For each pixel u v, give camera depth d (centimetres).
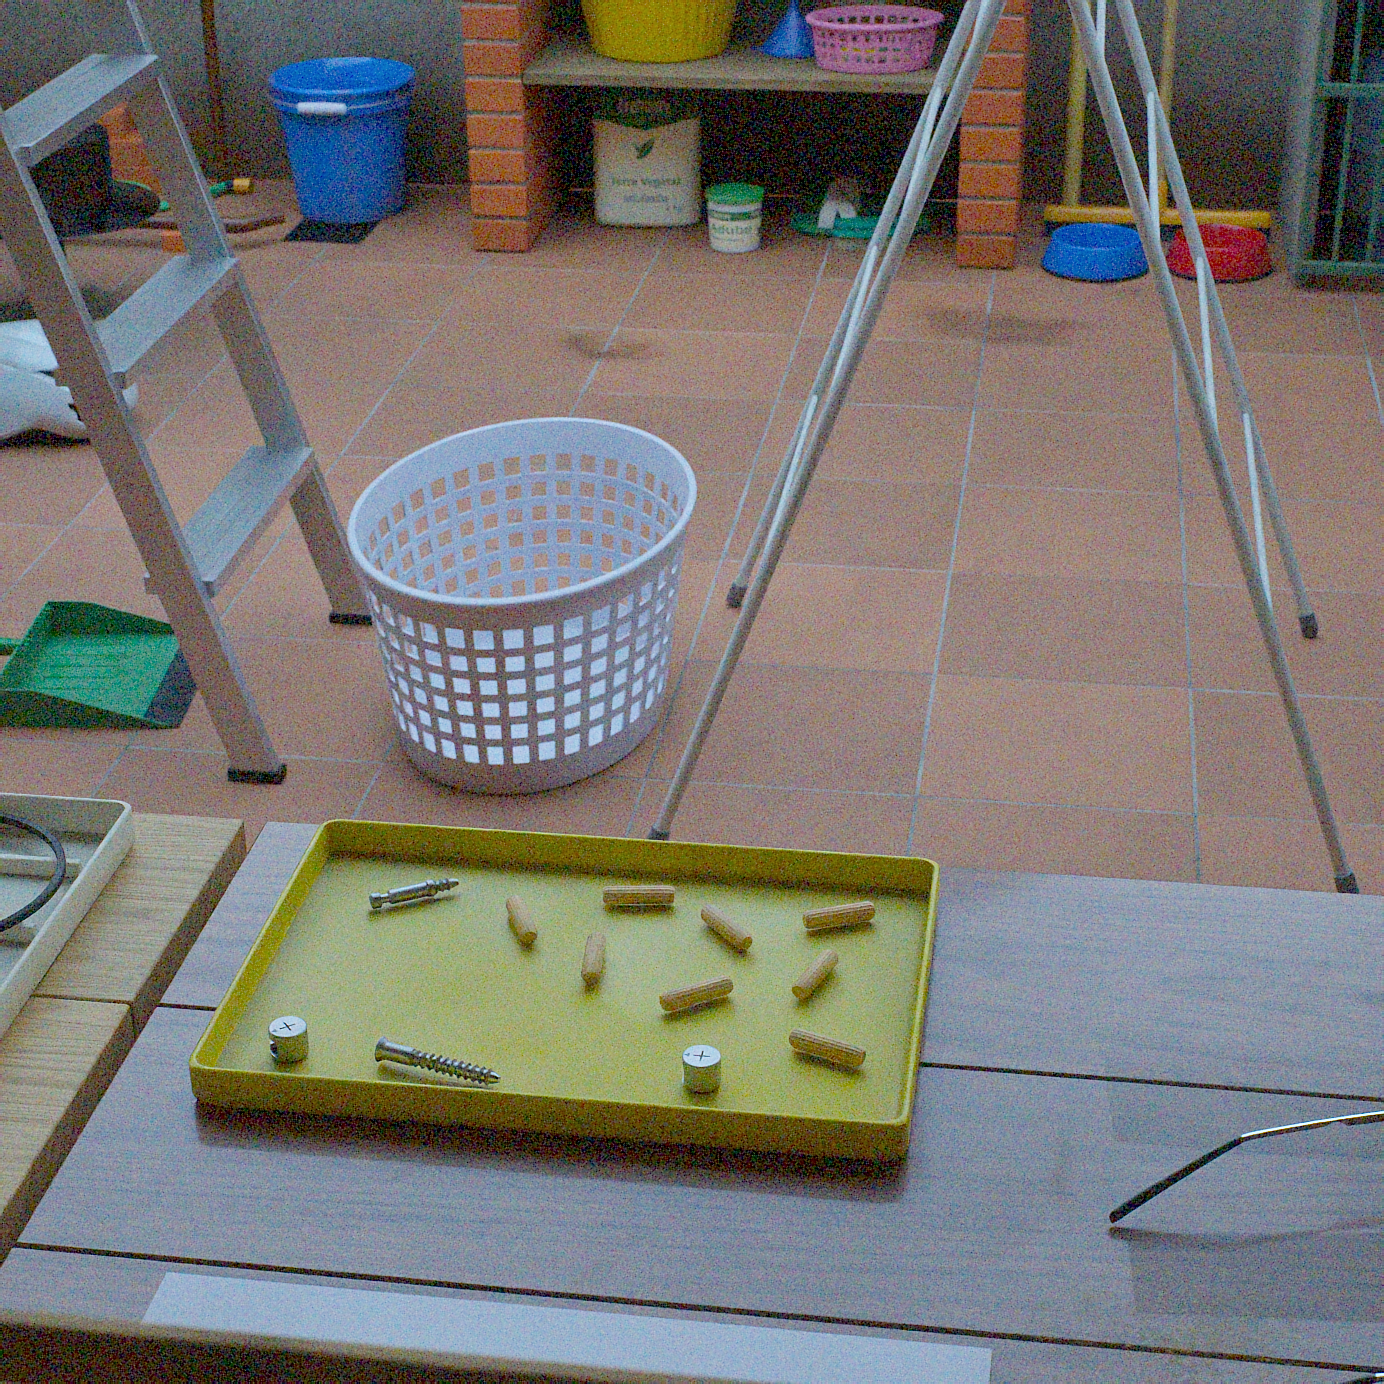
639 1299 86.3
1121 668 307.0
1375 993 102.0
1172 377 396.5
